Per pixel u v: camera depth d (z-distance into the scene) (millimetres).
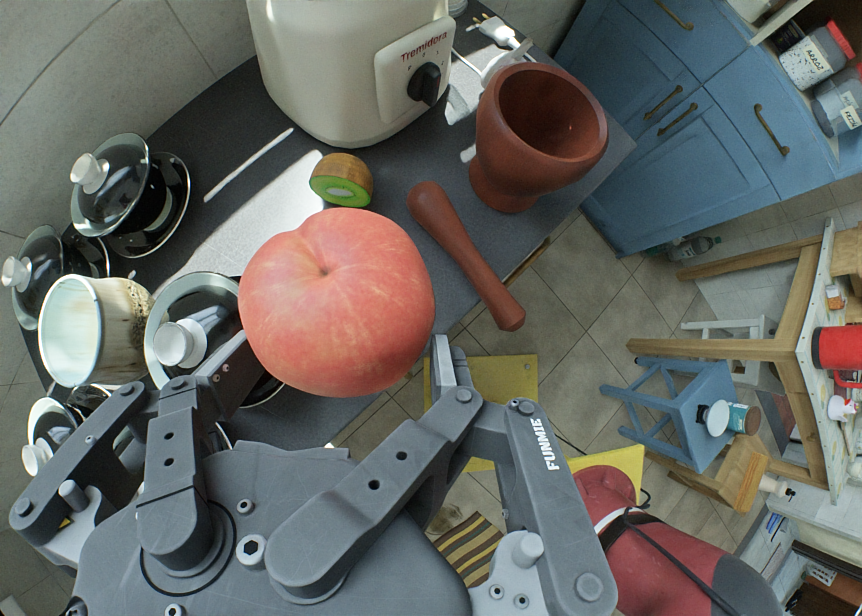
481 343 1141
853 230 488
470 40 300
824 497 951
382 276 97
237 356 101
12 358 207
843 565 790
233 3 193
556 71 184
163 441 52
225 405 91
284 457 61
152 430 54
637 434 1056
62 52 100
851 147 332
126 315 160
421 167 273
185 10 164
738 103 465
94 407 193
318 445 236
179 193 227
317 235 98
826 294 507
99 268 207
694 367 903
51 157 152
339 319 88
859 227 460
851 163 321
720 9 352
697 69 489
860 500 702
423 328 109
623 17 526
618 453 438
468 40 300
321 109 211
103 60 138
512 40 293
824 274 517
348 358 91
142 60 170
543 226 285
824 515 874
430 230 245
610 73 679
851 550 748
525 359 1146
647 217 952
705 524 1223
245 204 247
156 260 229
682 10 410
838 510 806
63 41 94
